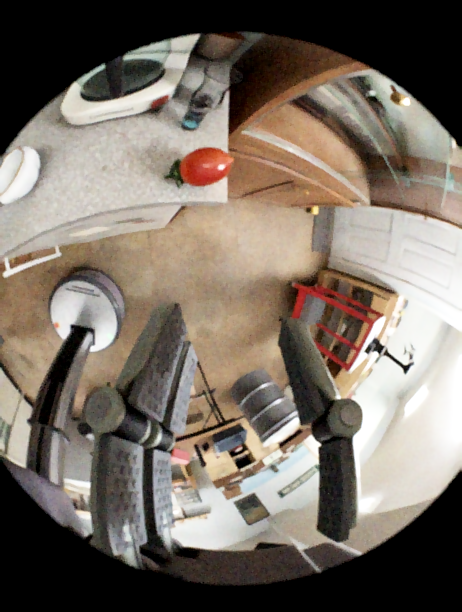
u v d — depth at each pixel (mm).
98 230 362
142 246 904
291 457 2229
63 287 546
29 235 86
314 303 1499
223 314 1437
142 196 165
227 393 2022
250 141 279
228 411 2288
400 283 1045
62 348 477
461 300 408
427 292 773
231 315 1483
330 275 1655
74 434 866
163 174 162
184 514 1108
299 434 2439
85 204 127
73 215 123
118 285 923
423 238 693
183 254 1060
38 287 572
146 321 1128
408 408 1342
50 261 582
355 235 1415
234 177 564
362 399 3148
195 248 1081
